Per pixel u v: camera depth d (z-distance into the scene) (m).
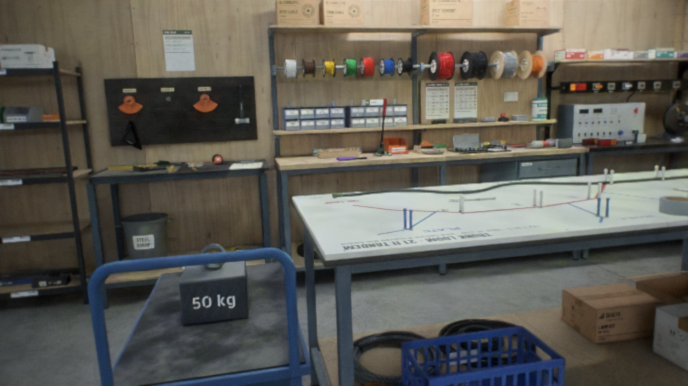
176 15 3.546
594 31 4.294
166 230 3.424
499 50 4.128
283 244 3.912
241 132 3.754
